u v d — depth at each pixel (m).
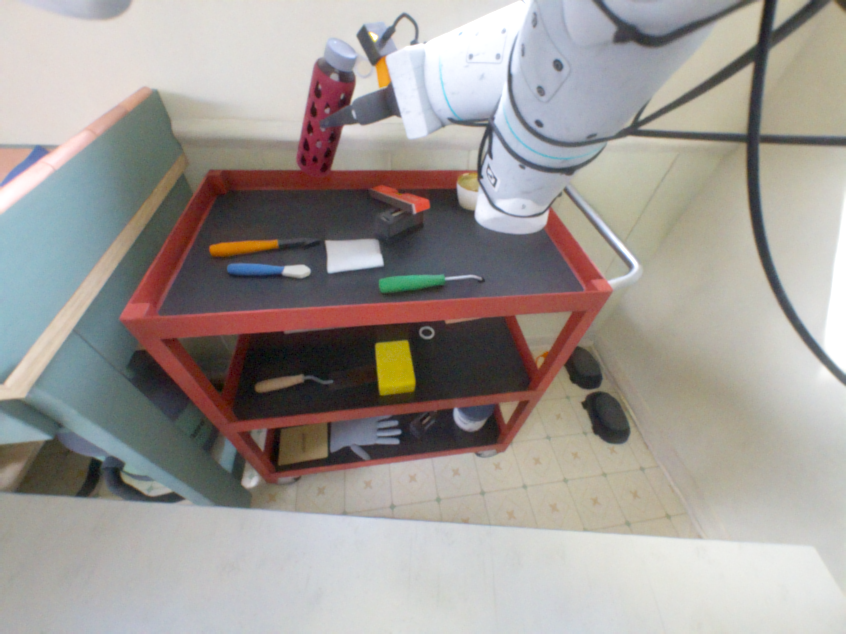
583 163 0.301
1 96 0.647
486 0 0.649
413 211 0.621
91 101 0.673
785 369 0.865
